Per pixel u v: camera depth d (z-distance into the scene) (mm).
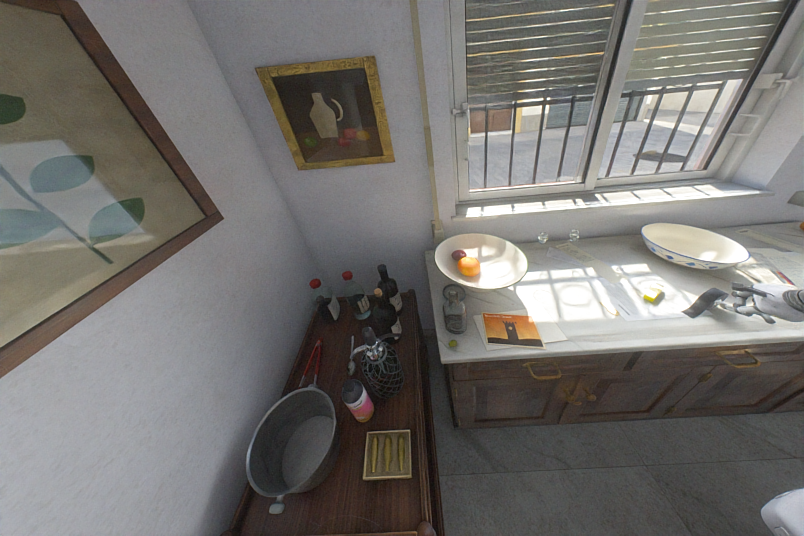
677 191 1004
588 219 1012
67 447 318
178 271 495
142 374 410
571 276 851
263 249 768
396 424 630
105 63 404
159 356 439
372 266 1134
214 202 610
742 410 906
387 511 500
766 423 959
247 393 619
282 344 788
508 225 1021
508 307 757
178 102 554
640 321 676
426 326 1398
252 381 642
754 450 896
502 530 785
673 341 619
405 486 529
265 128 792
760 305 539
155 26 528
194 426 480
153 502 398
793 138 856
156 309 445
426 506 490
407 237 1046
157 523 399
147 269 419
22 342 282
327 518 498
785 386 808
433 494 788
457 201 1071
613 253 940
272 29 655
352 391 576
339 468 564
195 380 495
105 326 373
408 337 851
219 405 539
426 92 744
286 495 533
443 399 1132
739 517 768
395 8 636
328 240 1047
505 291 816
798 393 822
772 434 930
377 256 1101
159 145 472
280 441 596
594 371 721
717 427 962
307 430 633
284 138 811
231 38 664
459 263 805
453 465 931
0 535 264
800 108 831
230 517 524
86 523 324
